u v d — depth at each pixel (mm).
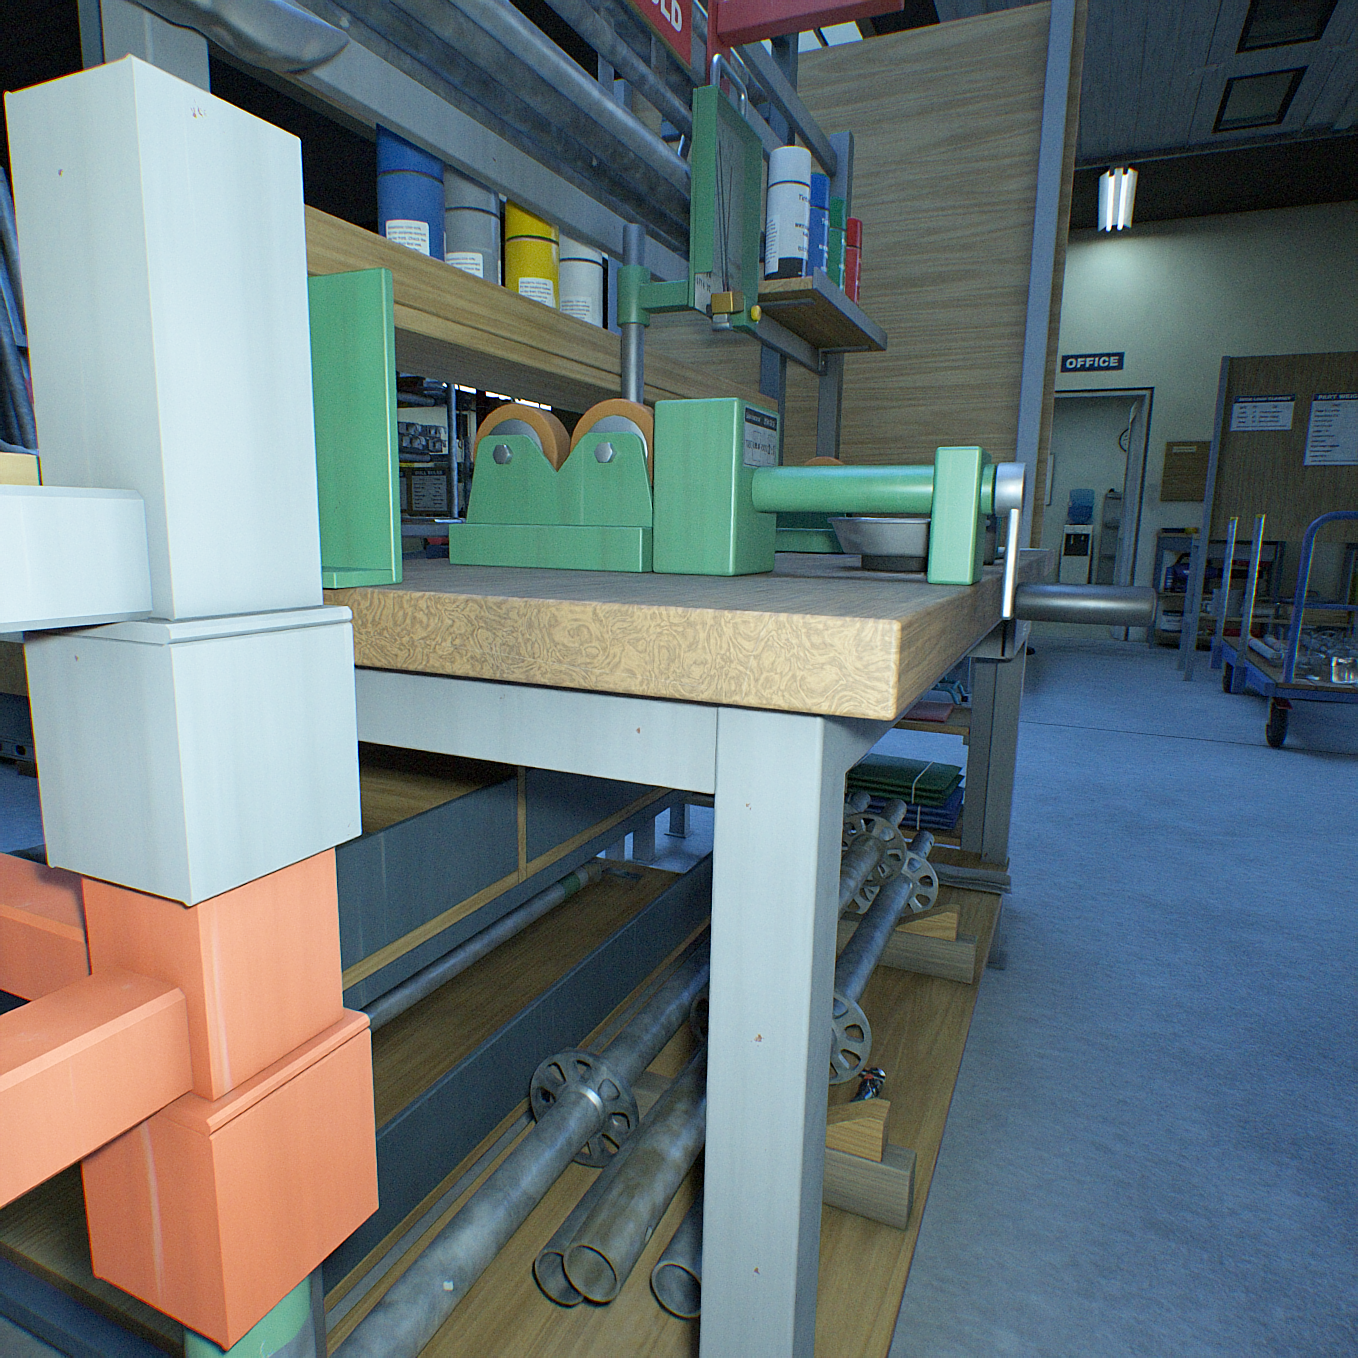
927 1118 1043
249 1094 314
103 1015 287
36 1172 264
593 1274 673
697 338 2093
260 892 318
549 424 689
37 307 283
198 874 286
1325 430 5096
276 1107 324
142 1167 319
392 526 478
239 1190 312
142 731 282
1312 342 6691
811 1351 487
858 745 479
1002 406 1844
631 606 390
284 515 313
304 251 310
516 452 691
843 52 1868
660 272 1127
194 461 280
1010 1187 1240
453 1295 692
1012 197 1779
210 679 284
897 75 1832
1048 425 1814
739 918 418
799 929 406
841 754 424
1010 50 1742
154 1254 325
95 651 286
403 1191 963
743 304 930
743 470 608
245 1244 316
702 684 380
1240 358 5215
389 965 912
